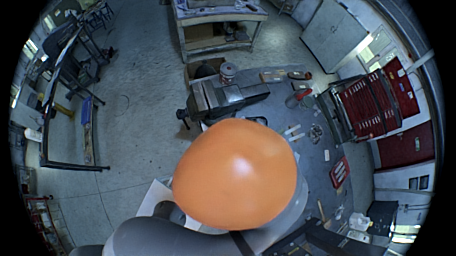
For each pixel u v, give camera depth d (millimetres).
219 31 1899
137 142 1476
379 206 1318
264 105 896
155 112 1623
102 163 1290
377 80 1126
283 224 115
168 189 785
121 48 1860
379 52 1197
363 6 931
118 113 1530
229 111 746
